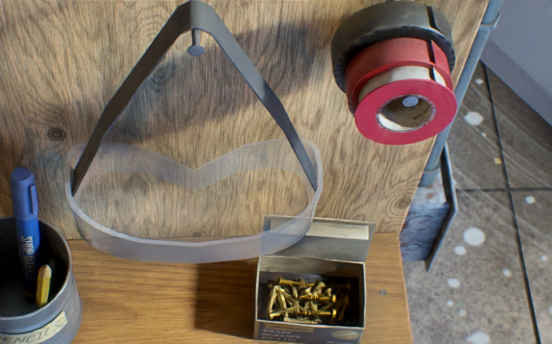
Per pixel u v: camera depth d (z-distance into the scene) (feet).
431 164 2.611
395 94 1.756
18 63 1.994
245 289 2.595
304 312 2.488
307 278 2.578
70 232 2.608
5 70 2.011
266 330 2.472
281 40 1.979
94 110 2.147
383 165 2.408
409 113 1.856
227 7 1.886
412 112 1.854
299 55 2.023
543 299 6.721
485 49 7.547
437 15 1.840
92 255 2.616
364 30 1.813
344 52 1.844
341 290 2.567
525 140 7.332
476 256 6.848
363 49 1.841
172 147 2.288
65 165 2.328
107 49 1.972
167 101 2.133
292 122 2.228
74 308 2.426
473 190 7.123
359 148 2.337
